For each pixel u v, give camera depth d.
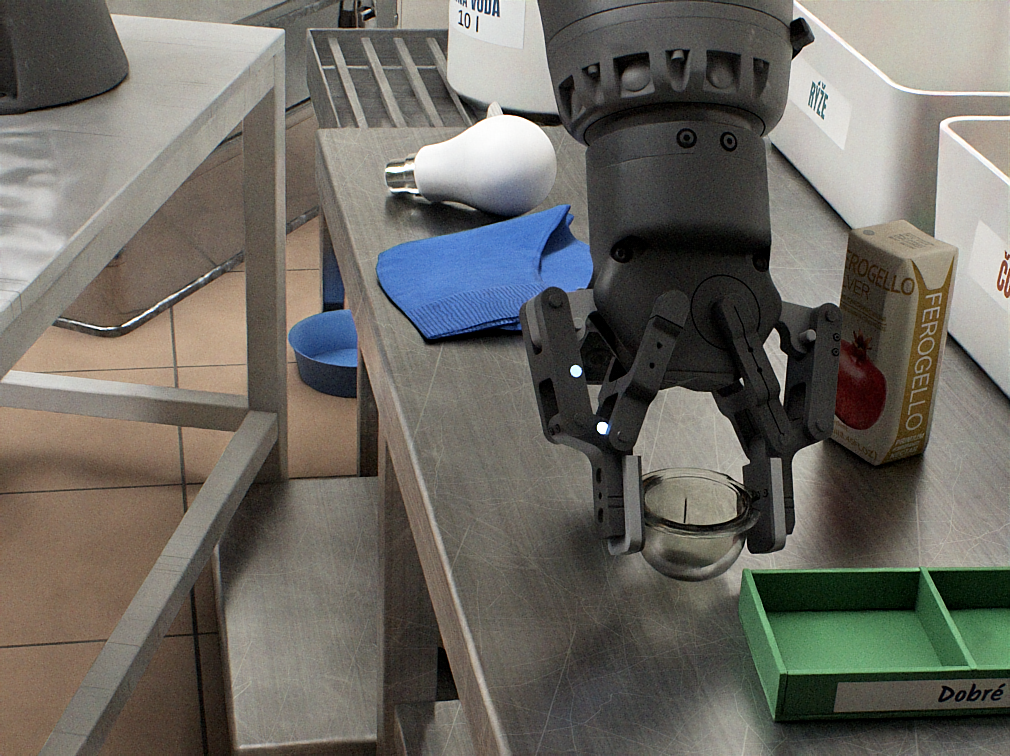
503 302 0.979
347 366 2.216
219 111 1.583
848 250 0.847
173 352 2.323
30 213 1.295
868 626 0.743
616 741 0.666
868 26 1.283
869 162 1.095
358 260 1.037
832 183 1.163
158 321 2.399
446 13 3.483
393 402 0.894
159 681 1.709
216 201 2.498
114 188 1.351
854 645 0.729
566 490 0.825
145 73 1.602
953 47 1.307
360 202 1.116
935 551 0.807
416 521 0.836
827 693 0.682
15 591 1.817
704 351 0.758
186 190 2.420
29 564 1.862
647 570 0.772
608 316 0.745
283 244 1.850
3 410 2.147
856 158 1.116
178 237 2.428
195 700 1.689
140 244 2.346
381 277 1.009
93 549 1.899
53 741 1.400
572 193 1.161
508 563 0.767
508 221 1.049
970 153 0.952
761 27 0.751
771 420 0.766
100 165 1.391
